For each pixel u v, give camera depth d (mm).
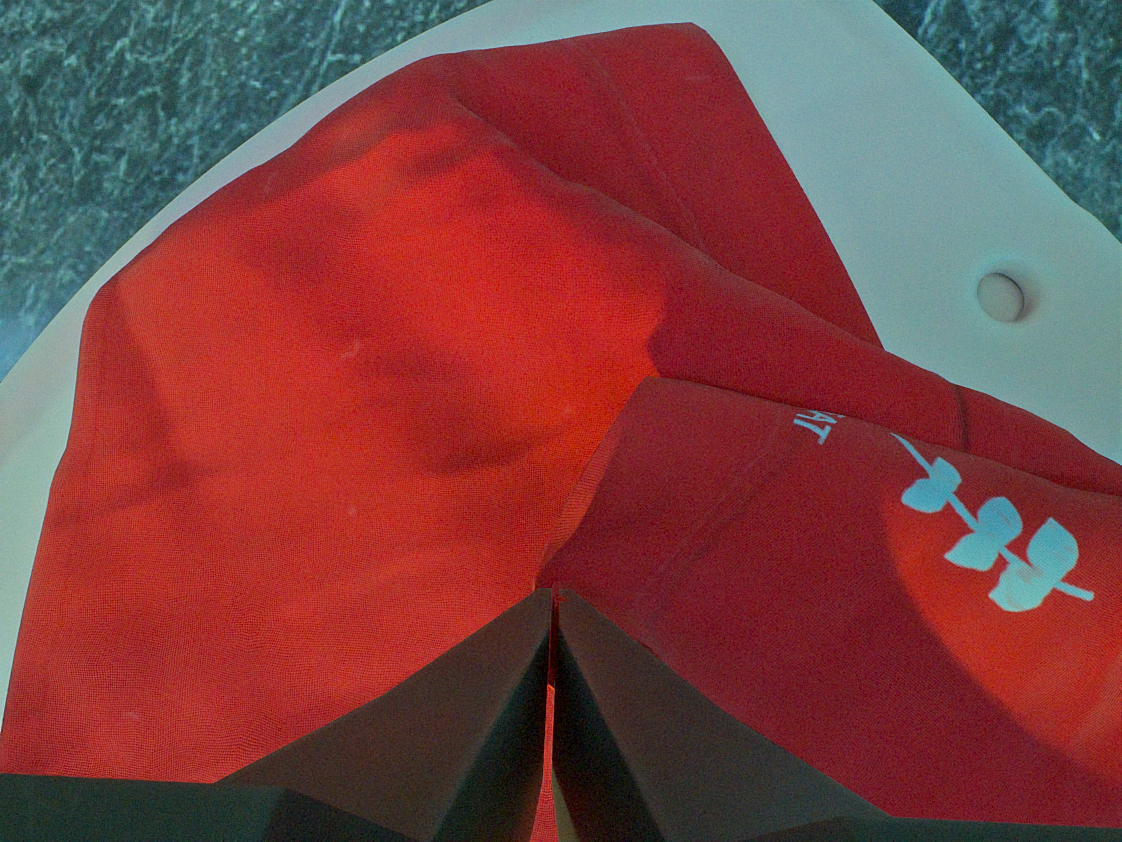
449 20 162
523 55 143
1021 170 149
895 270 146
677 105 146
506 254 124
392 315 135
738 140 147
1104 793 124
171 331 143
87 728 138
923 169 149
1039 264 146
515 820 73
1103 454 141
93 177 168
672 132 146
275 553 141
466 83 137
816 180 149
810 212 146
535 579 110
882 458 117
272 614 139
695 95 146
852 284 144
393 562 140
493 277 126
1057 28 166
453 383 136
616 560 117
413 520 140
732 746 58
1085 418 142
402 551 140
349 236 134
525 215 123
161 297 143
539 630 83
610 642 81
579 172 144
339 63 170
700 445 114
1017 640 118
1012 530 117
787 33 155
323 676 138
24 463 150
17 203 168
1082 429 142
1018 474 120
